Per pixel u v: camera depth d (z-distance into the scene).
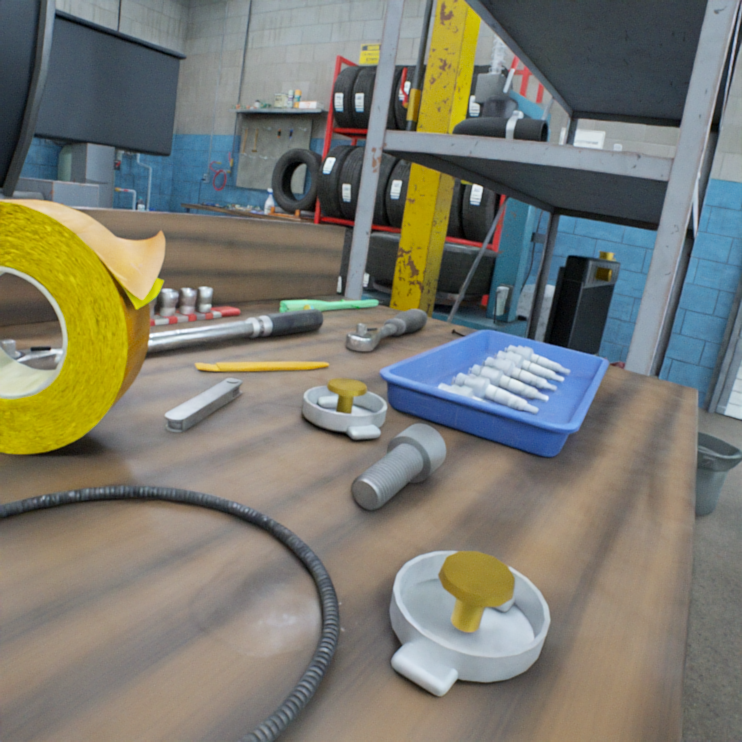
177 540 0.230
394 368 0.444
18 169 0.867
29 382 0.283
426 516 0.284
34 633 0.166
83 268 0.250
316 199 5.144
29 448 0.273
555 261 4.477
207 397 0.374
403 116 4.252
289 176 5.484
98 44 1.197
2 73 0.756
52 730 0.136
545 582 0.241
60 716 0.140
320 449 0.344
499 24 1.242
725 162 3.671
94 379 0.267
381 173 4.353
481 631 0.203
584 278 1.300
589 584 0.243
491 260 2.550
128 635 0.174
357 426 0.368
